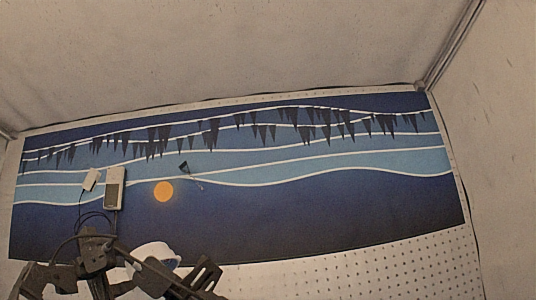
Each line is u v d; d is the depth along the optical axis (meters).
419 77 0.869
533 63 0.433
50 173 0.798
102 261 0.363
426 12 0.625
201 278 0.435
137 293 0.660
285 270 0.685
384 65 0.810
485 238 0.645
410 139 0.817
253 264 0.693
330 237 0.714
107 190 0.743
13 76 0.634
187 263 0.694
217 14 0.603
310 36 0.693
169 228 0.731
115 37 0.610
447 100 0.806
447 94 0.801
